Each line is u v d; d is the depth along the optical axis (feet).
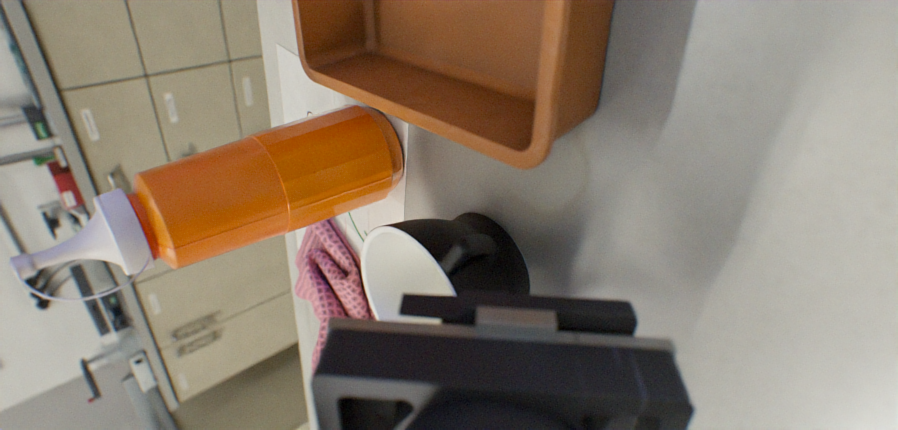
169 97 4.589
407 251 0.961
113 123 4.387
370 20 0.946
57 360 6.424
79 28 3.899
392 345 0.464
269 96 1.457
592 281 0.769
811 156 0.495
